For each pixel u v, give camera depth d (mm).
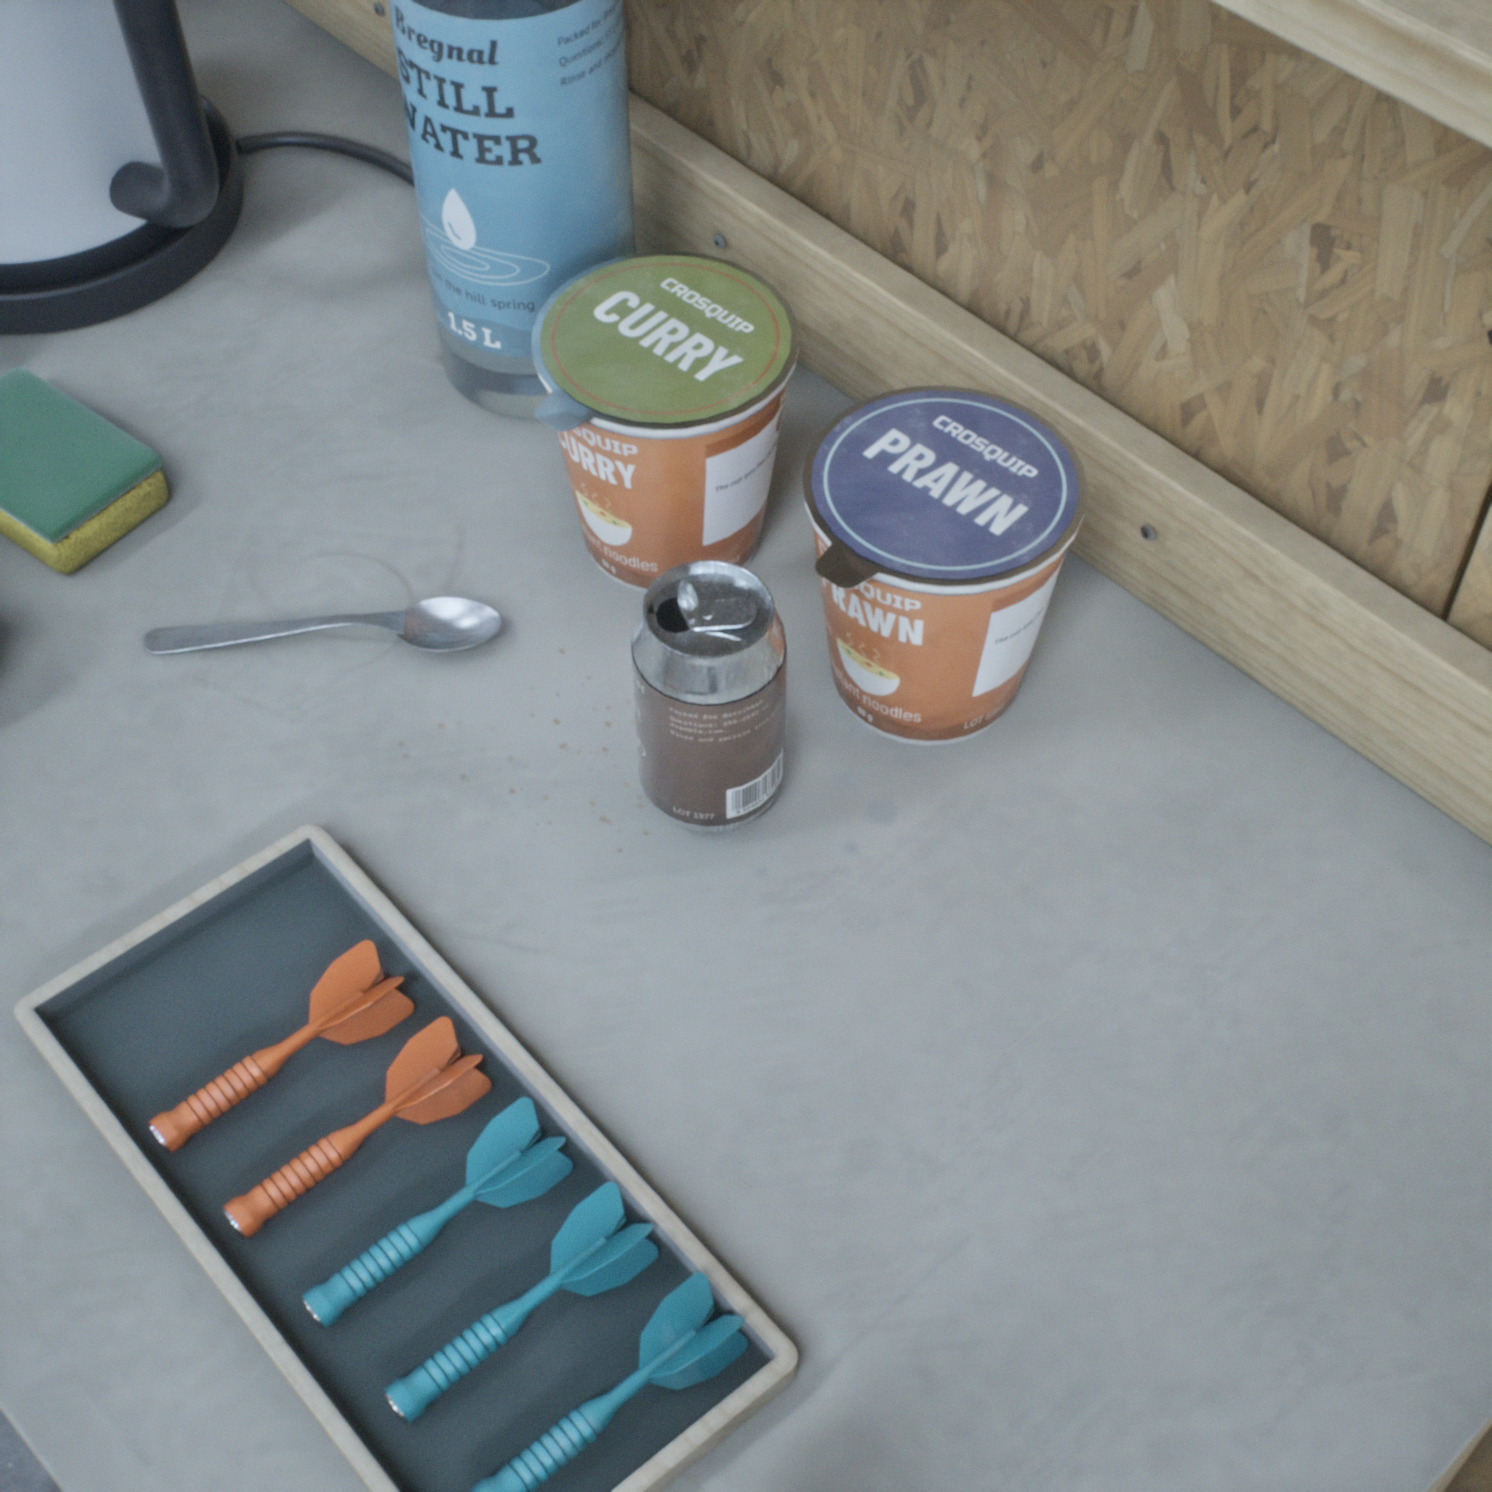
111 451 900
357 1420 672
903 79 847
